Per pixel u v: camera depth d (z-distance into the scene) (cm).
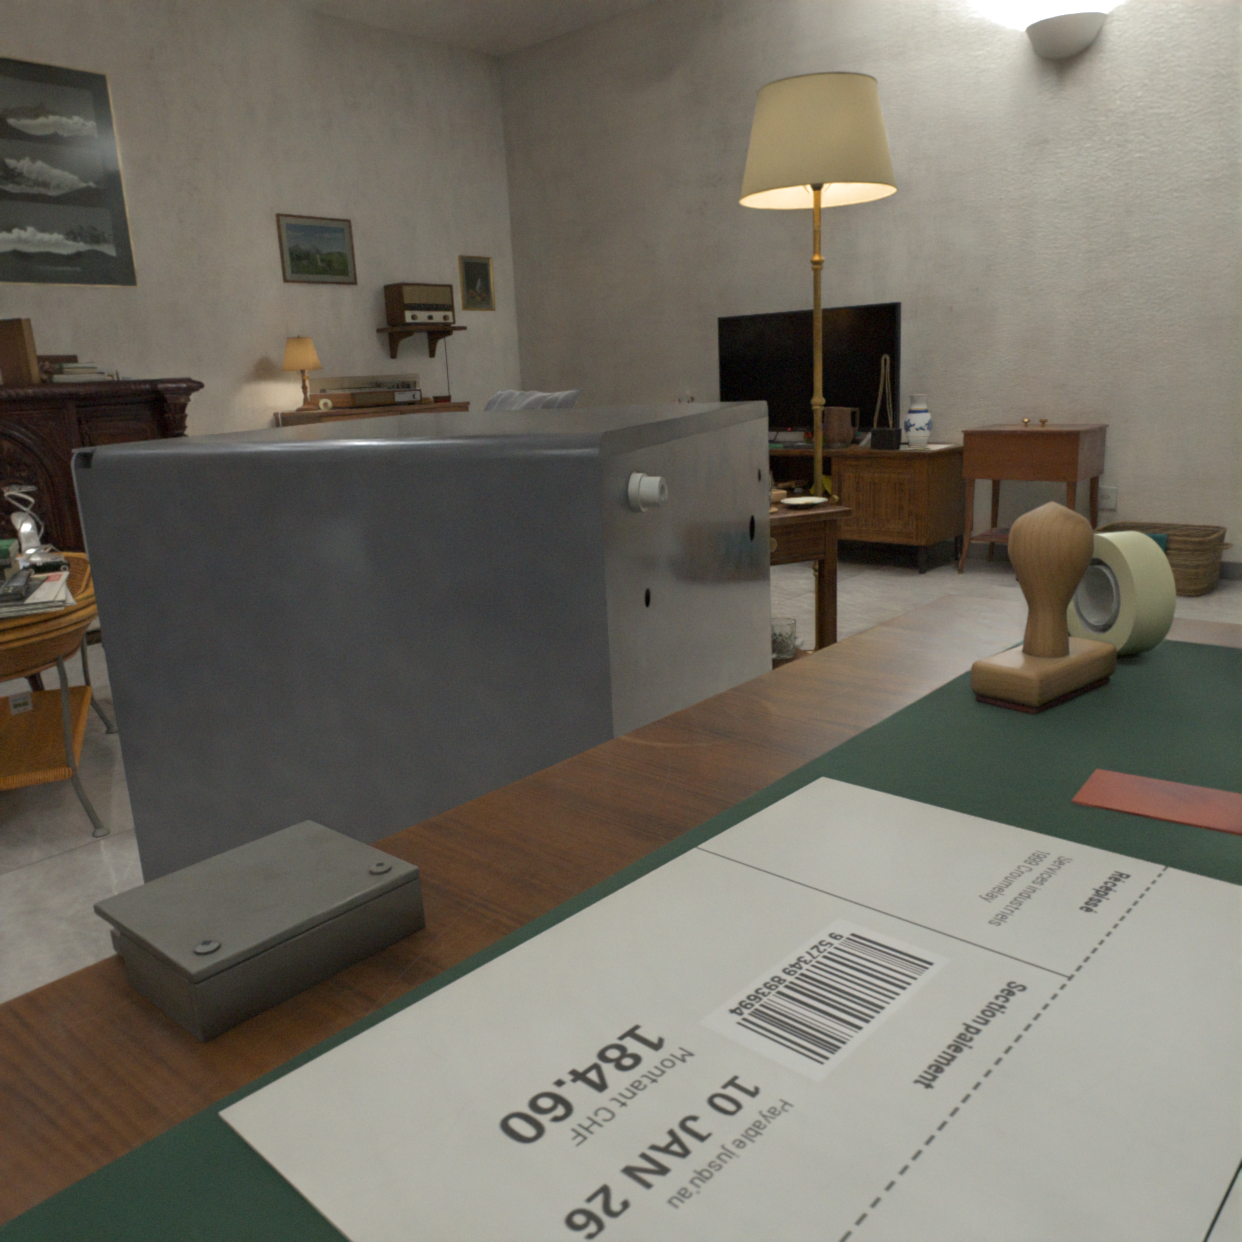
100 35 437.5
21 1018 23.6
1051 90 408.9
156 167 460.9
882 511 440.9
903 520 435.5
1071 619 48.4
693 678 105.7
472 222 595.3
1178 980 22.5
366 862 26.6
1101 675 42.1
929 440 472.0
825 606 255.7
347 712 93.2
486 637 86.4
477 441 83.1
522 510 82.5
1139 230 398.7
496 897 28.0
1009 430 410.8
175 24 459.7
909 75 444.0
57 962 169.8
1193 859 27.9
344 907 24.7
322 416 490.8
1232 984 22.3
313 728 94.9
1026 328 433.8
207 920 24.1
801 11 469.9
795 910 26.2
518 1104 19.7
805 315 474.3
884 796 32.8
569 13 529.3
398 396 521.2
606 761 37.5
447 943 25.8
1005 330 439.6
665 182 537.4
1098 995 22.1
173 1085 21.0
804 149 262.8
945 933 24.8
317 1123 19.5
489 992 23.4
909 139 449.7
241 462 90.6
